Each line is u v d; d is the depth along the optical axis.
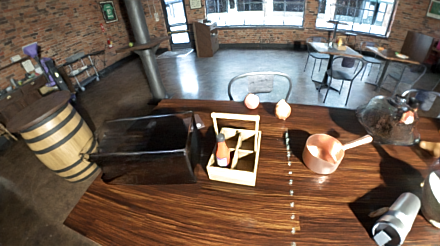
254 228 0.441
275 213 0.469
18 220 1.243
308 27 4.864
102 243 0.412
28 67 2.831
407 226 0.307
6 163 1.971
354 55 2.235
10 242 1.049
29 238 1.114
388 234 0.332
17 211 1.325
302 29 4.942
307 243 0.391
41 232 1.178
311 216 0.447
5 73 2.369
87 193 0.551
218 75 3.727
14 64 2.519
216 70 3.998
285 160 0.620
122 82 4.094
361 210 0.432
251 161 0.621
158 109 0.986
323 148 0.636
